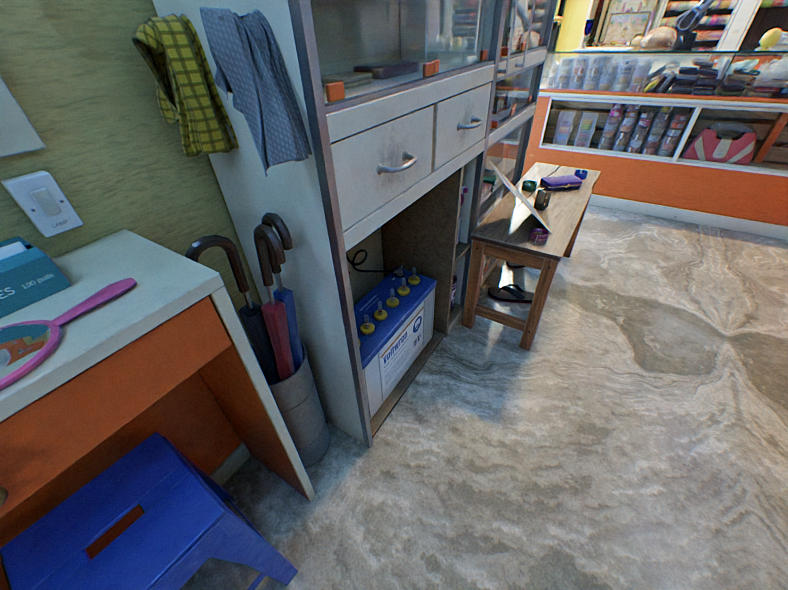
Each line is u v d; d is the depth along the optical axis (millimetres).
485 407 1270
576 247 2118
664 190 2298
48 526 613
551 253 1165
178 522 611
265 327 788
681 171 2196
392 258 1468
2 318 454
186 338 513
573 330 1562
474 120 1008
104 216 621
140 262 553
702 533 940
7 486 383
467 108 966
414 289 1288
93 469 736
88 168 581
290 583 888
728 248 2045
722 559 894
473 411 1258
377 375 1144
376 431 1201
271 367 873
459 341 1535
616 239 2175
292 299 793
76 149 561
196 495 645
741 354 1418
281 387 856
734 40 2674
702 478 1050
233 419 986
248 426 923
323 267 728
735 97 1869
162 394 508
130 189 642
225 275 875
